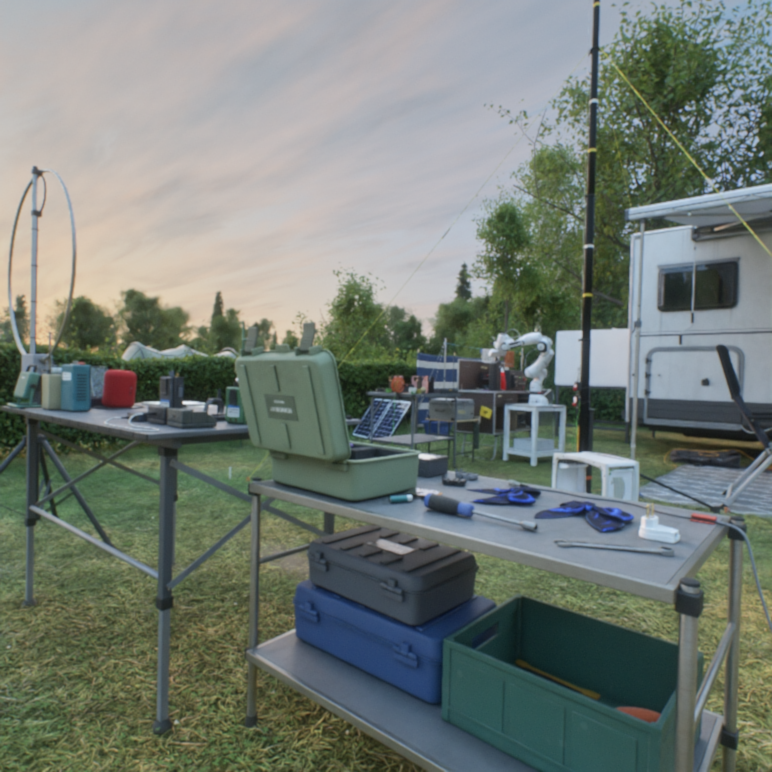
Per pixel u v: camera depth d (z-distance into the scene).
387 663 1.127
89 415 1.596
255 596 1.276
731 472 5.232
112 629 1.744
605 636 1.102
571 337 7.925
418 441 4.653
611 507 1.100
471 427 5.651
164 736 1.245
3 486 3.788
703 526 0.971
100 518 3.056
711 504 3.797
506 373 6.182
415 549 1.271
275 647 1.277
